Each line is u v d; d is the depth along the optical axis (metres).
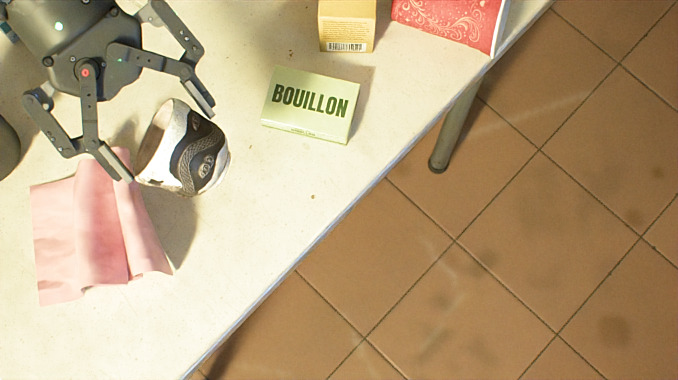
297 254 0.788
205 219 0.797
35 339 0.766
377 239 1.556
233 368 1.490
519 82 1.645
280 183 0.807
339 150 0.817
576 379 1.480
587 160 1.598
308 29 0.855
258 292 0.777
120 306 0.774
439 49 0.847
